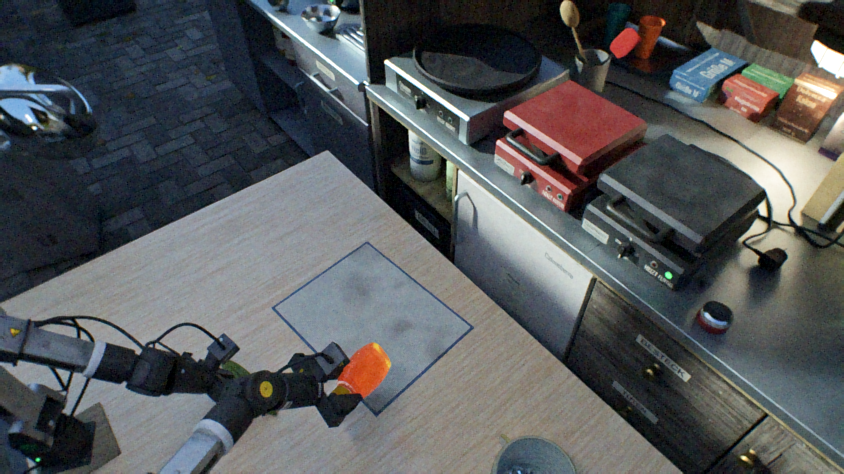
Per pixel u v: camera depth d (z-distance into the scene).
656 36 1.720
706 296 1.123
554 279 1.378
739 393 1.027
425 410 1.116
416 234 1.459
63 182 2.219
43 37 3.790
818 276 1.158
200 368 0.974
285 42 2.494
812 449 0.950
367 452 1.057
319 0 2.202
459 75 1.473
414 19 1.651
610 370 1.330
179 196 2.653
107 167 2.806
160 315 1.281
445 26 1.748
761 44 1.623
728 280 1.152
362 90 1.795
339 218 1.502
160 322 1.267
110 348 0.845
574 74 1.571
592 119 1.274
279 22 2.073
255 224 1.487
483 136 1.465
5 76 1.880
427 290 1.326
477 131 1.434
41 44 3.721
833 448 0.906
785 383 0.987
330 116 2.166
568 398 1.133
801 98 1.420
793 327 1.070
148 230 2.495
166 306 1.299
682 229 1.035
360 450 1.060
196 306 1.298
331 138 2.274
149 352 0.878
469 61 1.524
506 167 1.369
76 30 3.854
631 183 1.118
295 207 1.532
